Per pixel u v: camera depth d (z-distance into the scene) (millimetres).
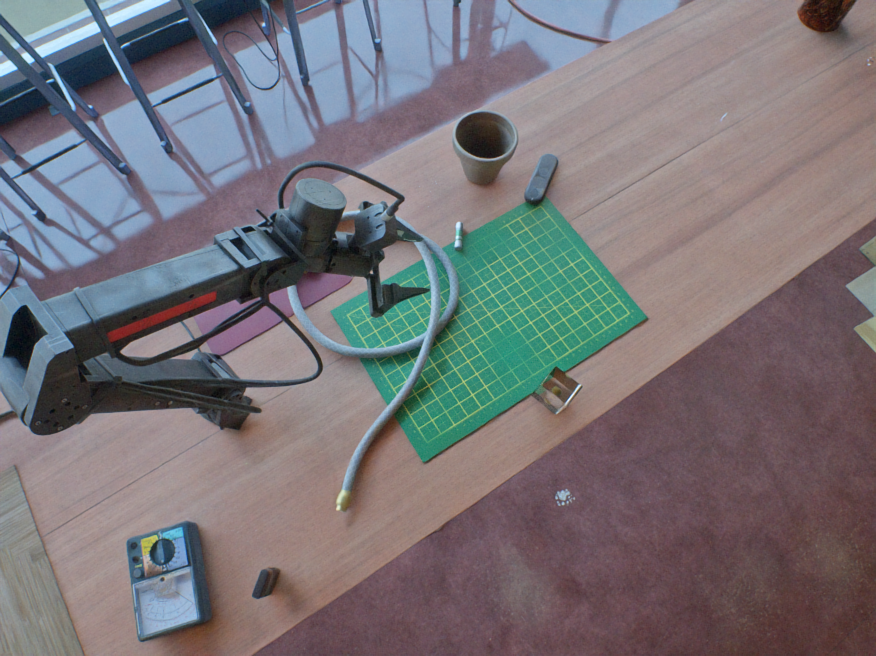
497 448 832
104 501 801
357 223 663
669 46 1138
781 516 1802
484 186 1006
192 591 732
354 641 1670
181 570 733
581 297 921
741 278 938
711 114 1071
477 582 1732
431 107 2439
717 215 984
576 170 1019
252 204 2251
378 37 2599
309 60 2545
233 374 752
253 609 750
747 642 1665
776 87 1099
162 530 753
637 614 1697
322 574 767
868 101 1088
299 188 620
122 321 496
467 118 944
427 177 1013
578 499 1825
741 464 1866
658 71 1112
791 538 1777
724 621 1687
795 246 961
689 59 1125
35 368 450
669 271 942
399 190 1002
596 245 961
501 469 820
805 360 2004
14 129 2404
